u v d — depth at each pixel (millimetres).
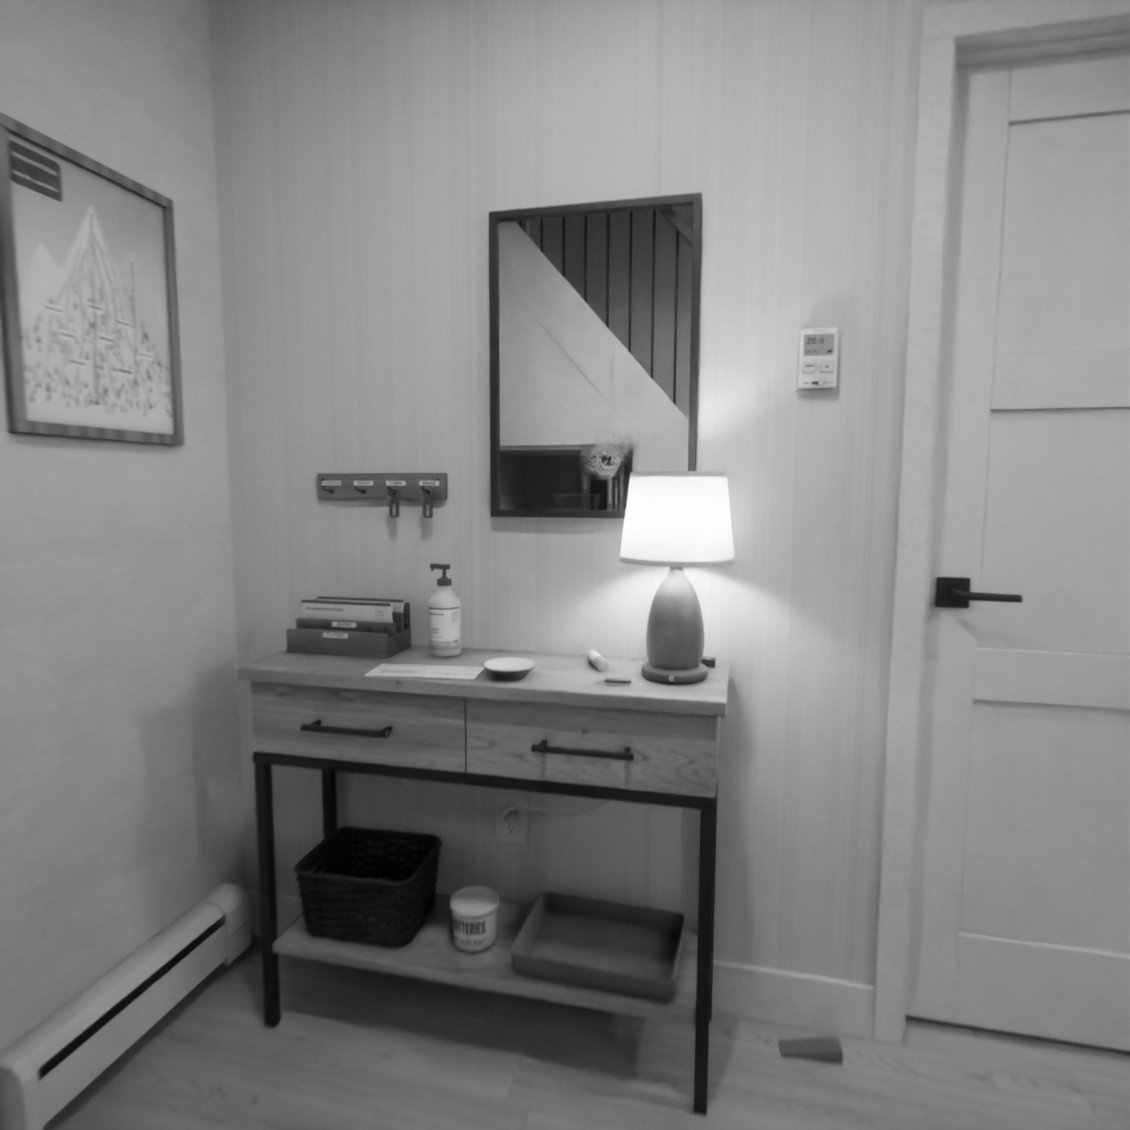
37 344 1315
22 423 1282
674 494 1319
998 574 1511
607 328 1562
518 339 1610
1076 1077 1476
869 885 1559
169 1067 1493
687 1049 1546
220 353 1794
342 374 1736
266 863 1563
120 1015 1454
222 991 1719
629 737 1345
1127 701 1469
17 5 1274
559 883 1728
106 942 1510
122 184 1474
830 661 1534
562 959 1526
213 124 1749
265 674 1492
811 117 1444
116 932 1534
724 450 1544
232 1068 1491
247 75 1720
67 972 1423
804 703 1555
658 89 1507
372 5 1633
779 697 1566
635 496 1371
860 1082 1462
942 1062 1514
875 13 1401
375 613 1632
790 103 1451
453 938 1602
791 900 1602
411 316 1681
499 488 1654
